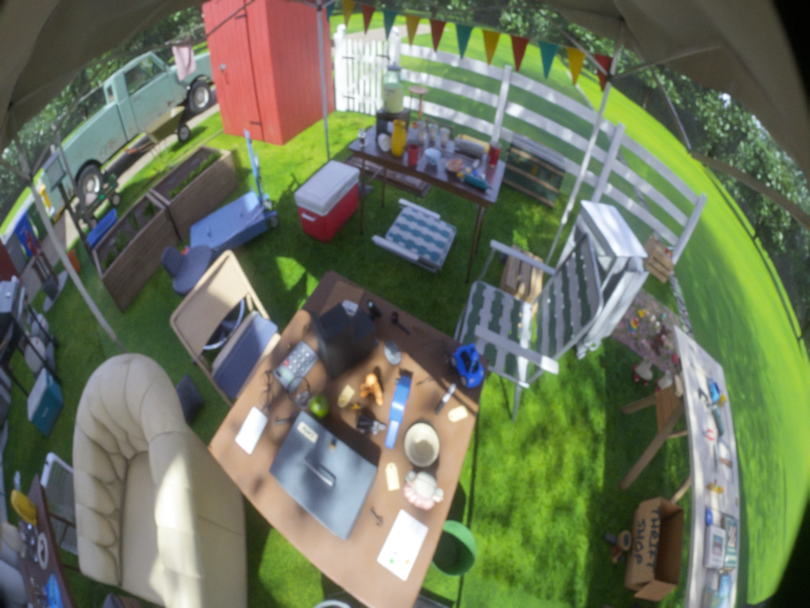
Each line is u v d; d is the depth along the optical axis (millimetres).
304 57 3423
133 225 1977
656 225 2700
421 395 985
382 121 2164
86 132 2605
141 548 696
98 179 3222
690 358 995
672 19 327
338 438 887
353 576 649
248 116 3671
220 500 1039
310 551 679
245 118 3728
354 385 999
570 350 1930
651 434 1444
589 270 1079
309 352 1051
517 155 2971
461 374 1019
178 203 2341
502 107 3253
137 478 874
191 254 1519
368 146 2024
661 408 1093
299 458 758
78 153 2564
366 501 778
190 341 1122
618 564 1005
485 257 2480
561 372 1820
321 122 4254
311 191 2344
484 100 3407
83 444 634
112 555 596
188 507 715
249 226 2361
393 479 819
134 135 3759
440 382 1016
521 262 2195
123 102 3220
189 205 2487
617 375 1779
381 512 761
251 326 1435
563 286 1303
